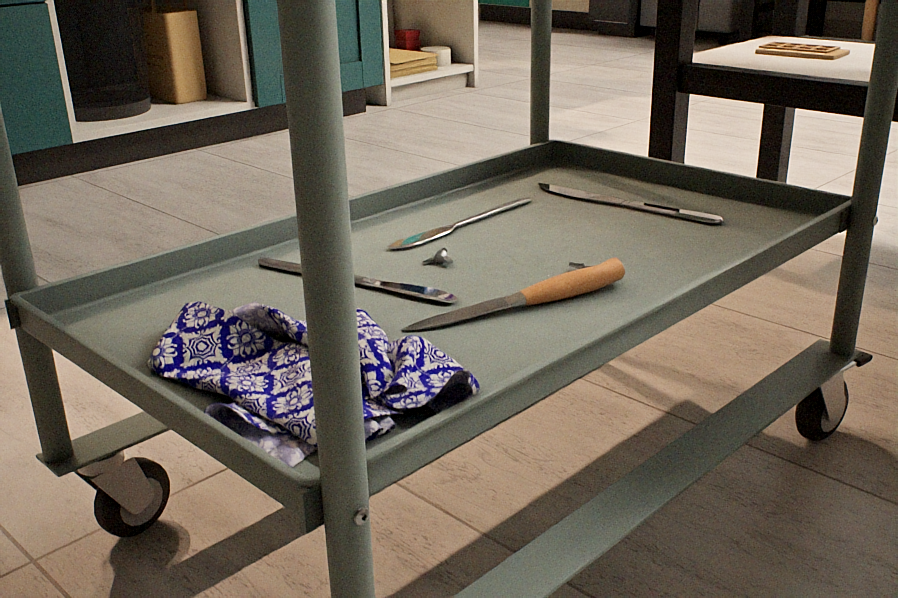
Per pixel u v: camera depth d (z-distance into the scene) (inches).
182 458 40.26
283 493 20.90
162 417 24.37
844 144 86.52
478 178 43.75
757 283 56.72
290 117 16.64
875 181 35.76
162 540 35.15
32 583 33.13
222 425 22.18
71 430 42.60
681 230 37.26
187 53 89.45
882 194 72.40
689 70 57.94
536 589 26.08
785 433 41.13
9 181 28.90
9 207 29.07
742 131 91.99
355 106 102.54
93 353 26.01
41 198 75.94
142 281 32.79
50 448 32.30
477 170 43.55
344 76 97.07
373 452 20.97
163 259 33.15
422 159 84.86
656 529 35.14
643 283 32.33
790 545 34.16
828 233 36.19
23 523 36.32
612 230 37.44
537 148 46.24
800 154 83.66
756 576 32.66
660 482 30.65
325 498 19.71
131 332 29.51
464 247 35.99
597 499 29.86
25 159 79.09
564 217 39.05
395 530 35.39
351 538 19.90
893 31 33.63
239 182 79.15
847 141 87.50
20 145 75.88
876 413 42.54
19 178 79.15
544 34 44.71
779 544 34.22
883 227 65.47
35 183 80.01
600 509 29.38
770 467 38.75
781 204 39.45
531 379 24.71
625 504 29.59
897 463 38.86
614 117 98.89
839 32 145.93
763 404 35.14
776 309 53.18
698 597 31.75
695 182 42.03
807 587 32.11
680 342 49.56
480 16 176.22
